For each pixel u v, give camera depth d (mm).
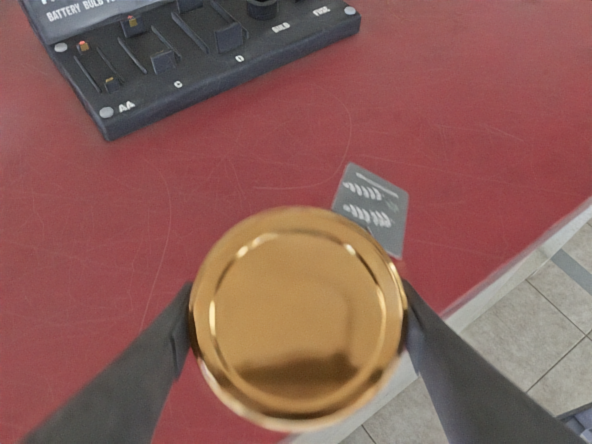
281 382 133
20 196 331
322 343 134
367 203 163
